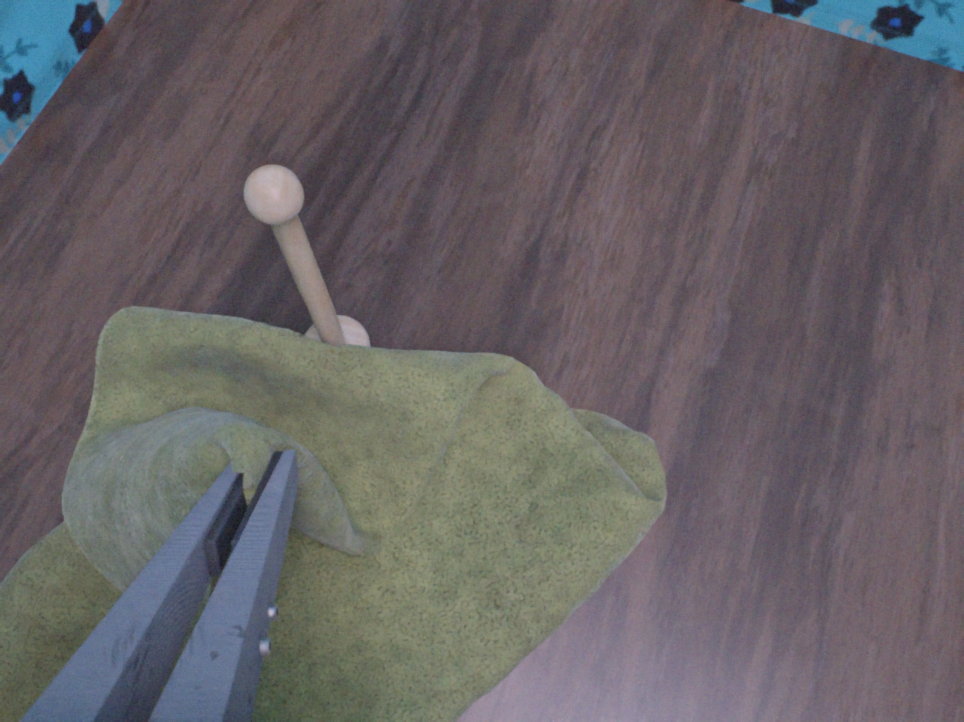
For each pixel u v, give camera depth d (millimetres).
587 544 227
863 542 247
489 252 285
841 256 287
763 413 263
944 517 251
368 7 329
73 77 312
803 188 298
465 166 299
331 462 241
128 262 280
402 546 235
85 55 316
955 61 320
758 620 238
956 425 263
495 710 227
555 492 235
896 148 306
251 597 117
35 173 294
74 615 229
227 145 300
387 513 234
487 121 307
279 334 232
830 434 261
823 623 238
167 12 326
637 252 286
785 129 309
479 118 308
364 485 238
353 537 216
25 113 298
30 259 280
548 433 244
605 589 240
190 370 251
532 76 316
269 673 225
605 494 229
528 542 232
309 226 287
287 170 167
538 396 246
